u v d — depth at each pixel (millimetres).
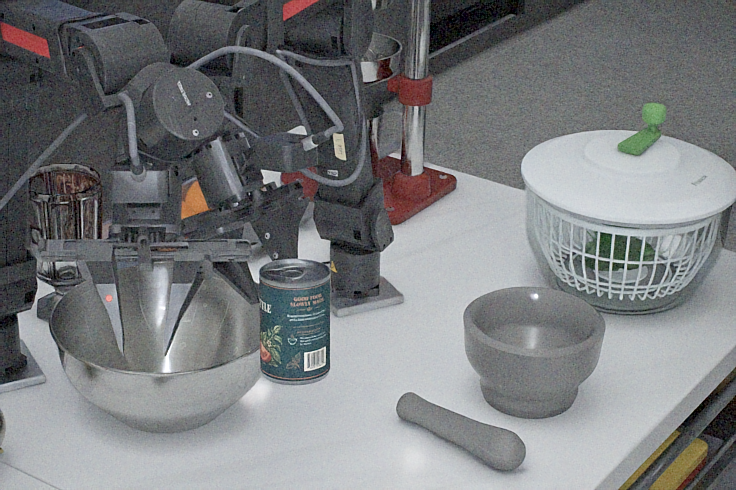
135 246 1315
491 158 4495
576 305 1763
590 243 2033
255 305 1757
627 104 4890
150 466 1628
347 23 1686
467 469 1637
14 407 1720
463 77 5061
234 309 1781
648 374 1814
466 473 1631
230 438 1677
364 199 1881
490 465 1629
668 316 1936
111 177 1241
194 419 1644
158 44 1353
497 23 5307
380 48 2215
